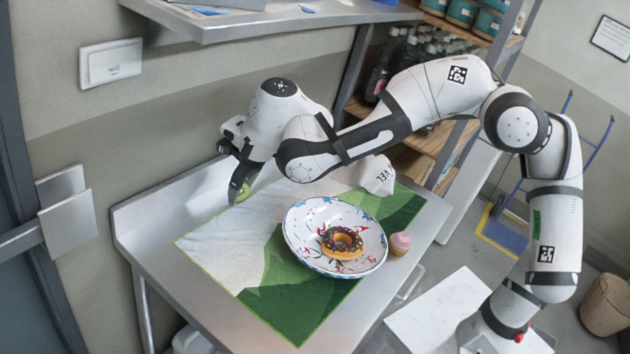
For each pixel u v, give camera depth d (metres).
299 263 0.885
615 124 2.310
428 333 0.910
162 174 0.856
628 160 2.329
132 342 1.110
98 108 0.617
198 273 0.789
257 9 0.559
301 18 0.597
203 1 0.522
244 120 0.855
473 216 2.872
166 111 0.764
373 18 0.801
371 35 1.362
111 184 0.736
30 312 0.769
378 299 0.857
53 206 0.564
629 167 2.339
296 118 0.761
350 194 1.146
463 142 1.434
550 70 2.471
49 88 0.514
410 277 2.199
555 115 0.617
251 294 0.783
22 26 0.424
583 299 2.245
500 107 0.584
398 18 0.909
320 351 0.717
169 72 0.714
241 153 0.818
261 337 0.710
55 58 0.496
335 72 1.292
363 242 0.907
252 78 0.944
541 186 0.658
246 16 0.530
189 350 1.092
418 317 0.945
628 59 2.097
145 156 0.781
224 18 0.498
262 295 0.788
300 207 0.940
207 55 0.774
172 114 0.784
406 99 0.661
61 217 0.587
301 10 0.640
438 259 2.383
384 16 0.839
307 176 0.721
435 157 1.259
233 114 0.961
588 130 2.450
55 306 0.729
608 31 2.115
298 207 0.935
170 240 0.837
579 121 2.470
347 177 1.202
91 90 0.586
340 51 1.239
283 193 1.071
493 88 0.646
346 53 1.281
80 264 0.762
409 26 1.365
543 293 0.649
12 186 0.521
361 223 0.967
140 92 0.681
